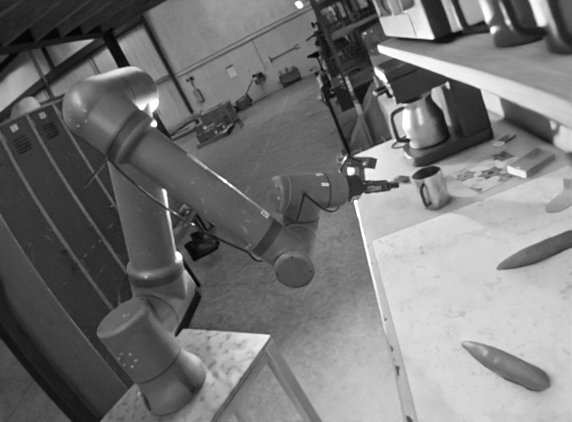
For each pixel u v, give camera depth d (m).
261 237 0.928
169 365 1.086
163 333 1.093
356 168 1.129
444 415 0.575
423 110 1.346
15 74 17.529
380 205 1.270
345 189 1.073
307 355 2.237
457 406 0.578
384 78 1.269
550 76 0.286
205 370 1.183
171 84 17.651
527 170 1.022
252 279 3.305
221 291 3.364
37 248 2.012
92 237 2.457
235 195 0.923
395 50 0.807
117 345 1.020
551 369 0.548
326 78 8.537
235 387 1.081
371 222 1.198
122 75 0.934
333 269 2.890
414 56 0.653
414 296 0.832
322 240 3.359
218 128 12.427
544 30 0.323
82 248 2.341
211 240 4.327
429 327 0.741
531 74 0.309
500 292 0.736
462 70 0.435
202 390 1.121
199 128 12.154
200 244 4.226
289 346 2.371
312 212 1.056
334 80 4.291
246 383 1.115
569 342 0.569
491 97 1.496
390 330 0.781
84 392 2.288
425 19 0.585
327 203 1.065
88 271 2.320
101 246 2.505
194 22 16.607
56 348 2.154
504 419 0.521
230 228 0.922
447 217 1.036
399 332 0.763
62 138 2.500
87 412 2.192
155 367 1.062
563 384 0.514
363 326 2.241
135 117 0.851
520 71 0.328
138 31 16.771
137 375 1.061
